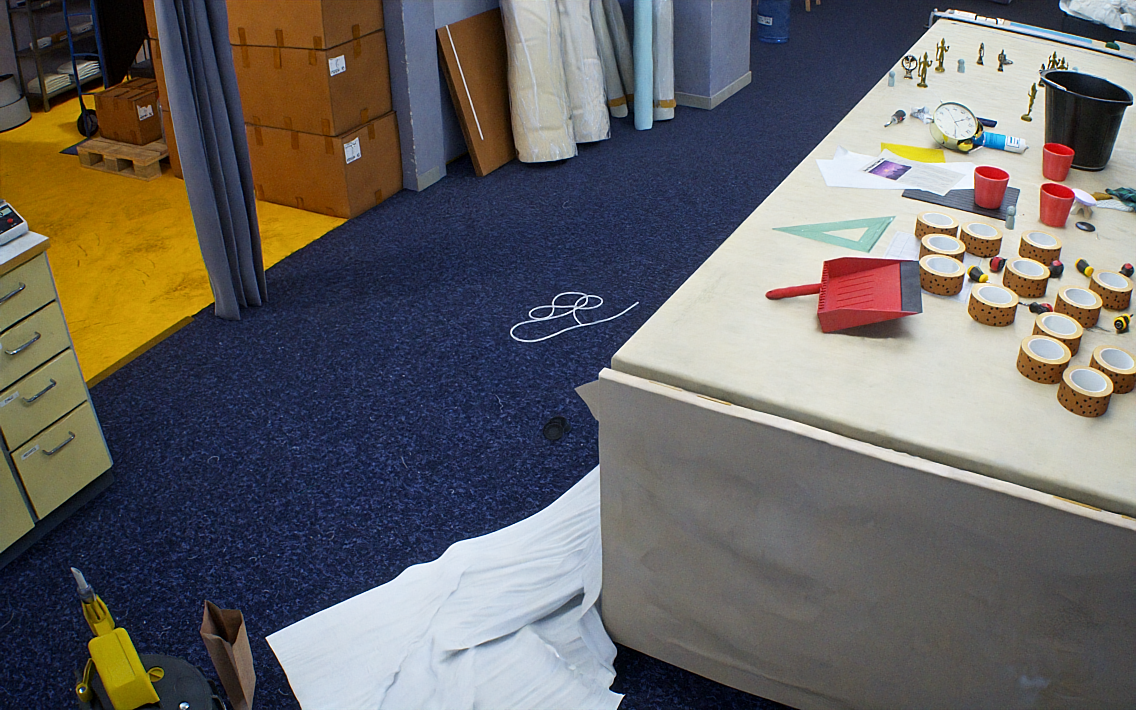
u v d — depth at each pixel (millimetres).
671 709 2142
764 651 2018
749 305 2068
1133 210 2522
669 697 2173
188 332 3673
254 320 3737
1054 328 1922
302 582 2514
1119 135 3116
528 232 4337
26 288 2353
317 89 4211
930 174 2698
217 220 3513
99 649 1371
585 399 1962
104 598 2428
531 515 2743
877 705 1927
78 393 2604
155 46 4718
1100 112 2636
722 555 1943
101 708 1345
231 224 3634
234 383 3353
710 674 2149
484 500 2803
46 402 2500
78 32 6871
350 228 4445
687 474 1881
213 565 2561
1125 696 1575
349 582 2517
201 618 2385
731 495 1851
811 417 1740
